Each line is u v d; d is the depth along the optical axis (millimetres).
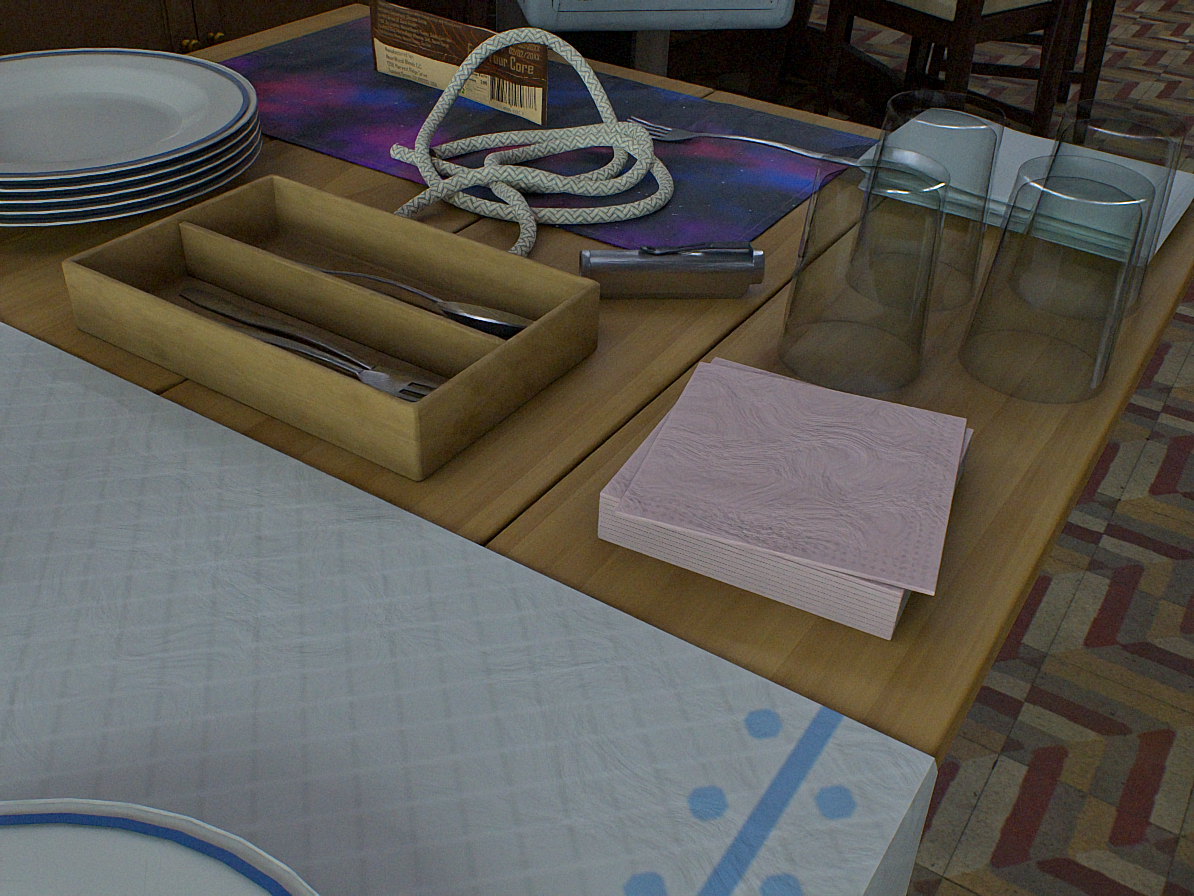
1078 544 1719
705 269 678
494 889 365
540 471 545
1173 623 1590
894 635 466
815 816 392
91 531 494
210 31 2356
